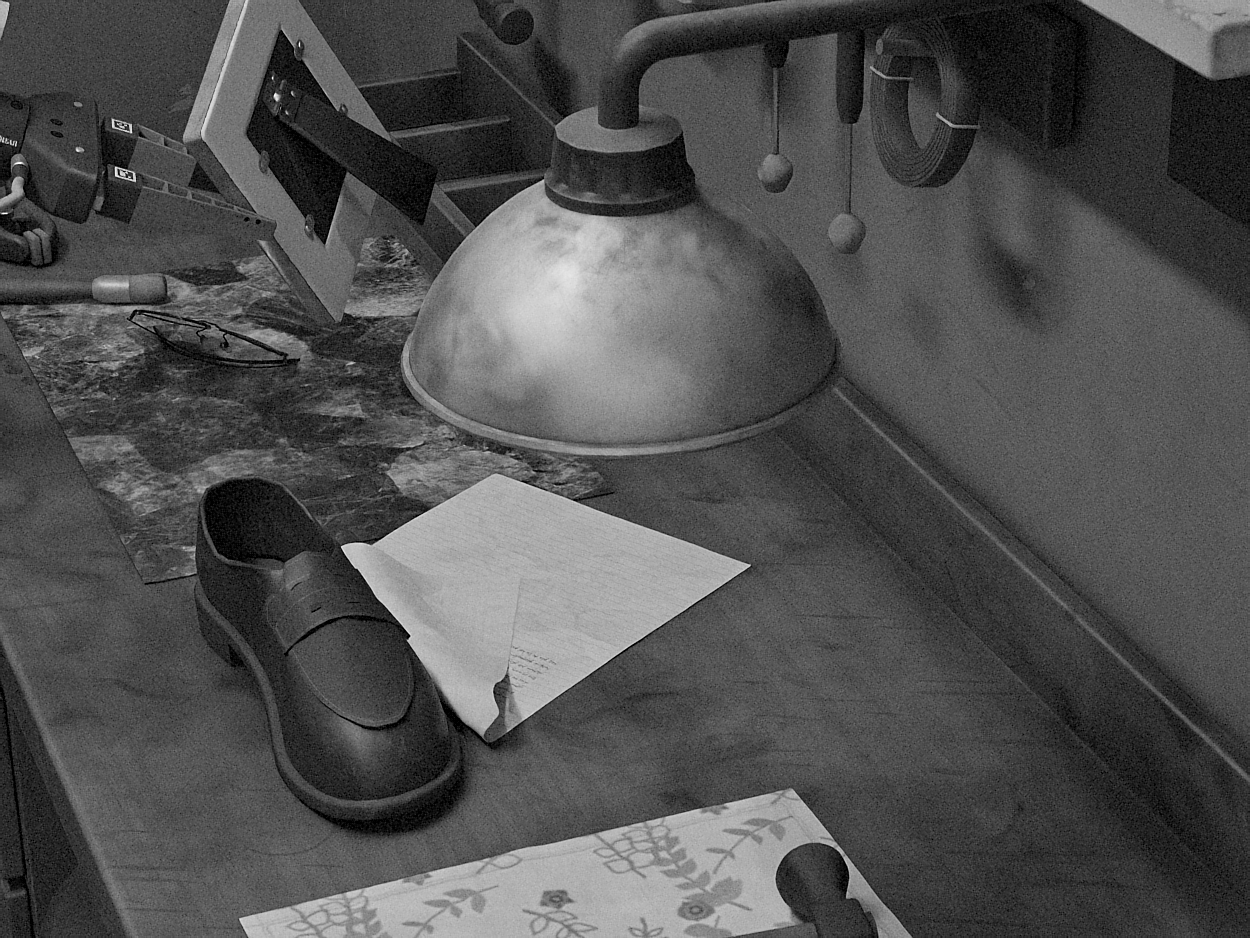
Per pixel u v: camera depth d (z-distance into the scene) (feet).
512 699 5.964
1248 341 5.091
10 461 6.899
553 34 8.075
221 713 5.937
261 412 7.089
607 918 5.318
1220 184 4.944
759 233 4.558
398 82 8.624
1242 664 5.302
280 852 5.516
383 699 5.609
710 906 5.345
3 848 7.567
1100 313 5.551
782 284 4.518
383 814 5.531
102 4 10.563
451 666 5.999
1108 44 5.348
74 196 6.337
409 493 6.723
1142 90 5.267
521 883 5.409
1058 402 5.768
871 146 6.342
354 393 7.171
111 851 5.526
